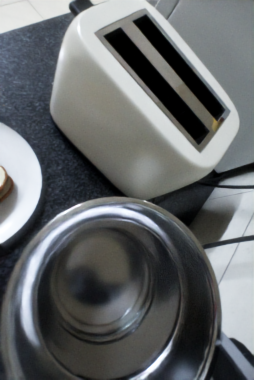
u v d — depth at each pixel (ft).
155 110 0.755
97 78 0.738
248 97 1.152
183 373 0.287
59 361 0.321
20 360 0.252
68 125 1.086
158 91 0.873
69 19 1.471
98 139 0.992
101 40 0.725
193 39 1.145
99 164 1.169
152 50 0.823
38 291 0.352
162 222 0.353
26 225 1.043
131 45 0.806
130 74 0.745
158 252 0.473
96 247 0.617
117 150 0.956
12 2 4.463
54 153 1.192
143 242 0.559
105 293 0.578
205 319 0.309
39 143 1.170
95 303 0.565
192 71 0.909
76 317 0.547
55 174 1.165
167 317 0.407
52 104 1.100
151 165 0.881
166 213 0.332
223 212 1.298
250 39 0.986
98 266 0.599
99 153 1.081
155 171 0.897
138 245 0.640
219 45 1.083
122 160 0.989
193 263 0.342
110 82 0.721
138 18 0.841
